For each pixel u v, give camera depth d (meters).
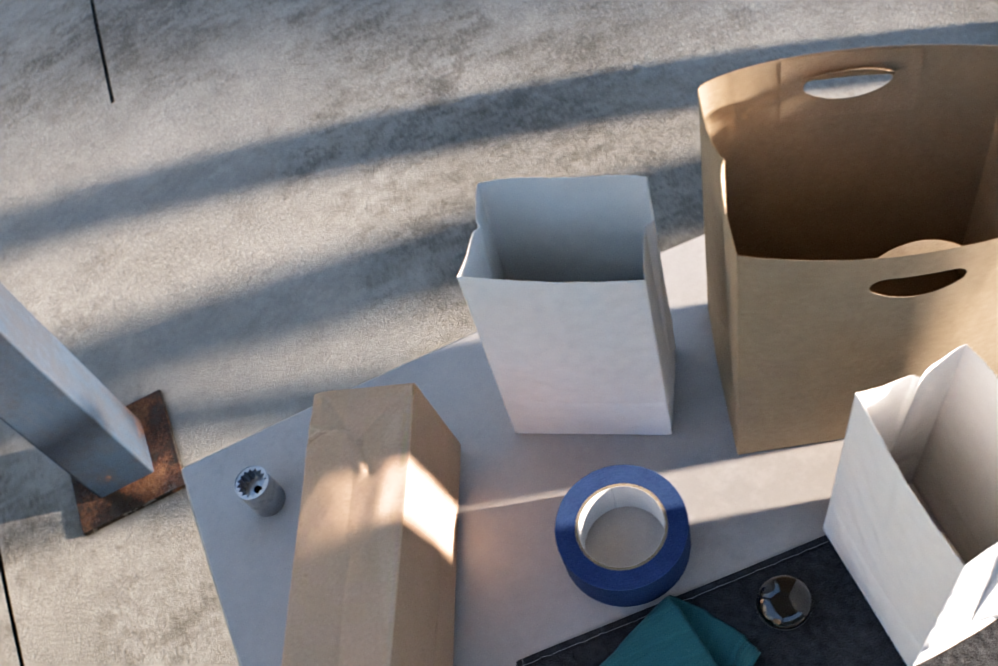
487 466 1.074
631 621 1.004
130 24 2.433
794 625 0.961
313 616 0.891
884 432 0.862
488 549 1.044
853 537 0.936
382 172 2.174
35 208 2.242
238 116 2.273
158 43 2.393
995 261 0.779
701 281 1.130
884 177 0.975
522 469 1.070
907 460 0.973
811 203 0.999
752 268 0.771
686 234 2.058
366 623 0.883
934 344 0.883
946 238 1.063
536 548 1.040
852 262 0.755
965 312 0.842
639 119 2.168
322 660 0.882
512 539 1.045
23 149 2.316
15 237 2.218
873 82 2.162
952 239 1.065
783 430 1.016
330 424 0.954
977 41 2.187
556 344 0.916
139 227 2.186
